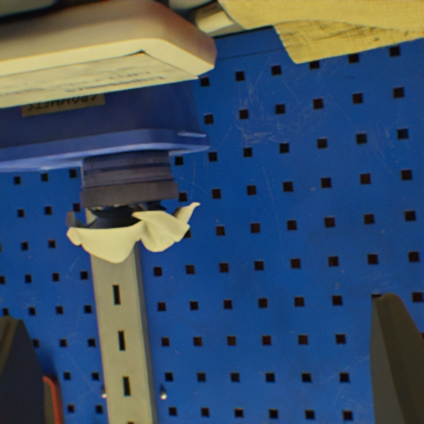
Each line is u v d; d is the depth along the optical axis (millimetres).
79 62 364
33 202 814
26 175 815
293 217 701
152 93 560
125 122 547
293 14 341
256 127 708
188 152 674
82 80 415
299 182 696
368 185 671
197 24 594
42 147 563
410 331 75
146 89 552
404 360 72
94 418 805
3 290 839
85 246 601
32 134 574
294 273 705
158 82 452
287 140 697
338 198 683
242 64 708
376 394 84
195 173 736
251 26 361
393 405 72
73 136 562
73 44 353
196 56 409
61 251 805
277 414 771
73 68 375
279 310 713
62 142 557
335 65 674
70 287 804
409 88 650
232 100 715
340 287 688
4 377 78
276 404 722
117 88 460
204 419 753
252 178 713
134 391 769
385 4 305
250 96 708
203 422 754
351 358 689
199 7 601
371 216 718
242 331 730
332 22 373
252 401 731
